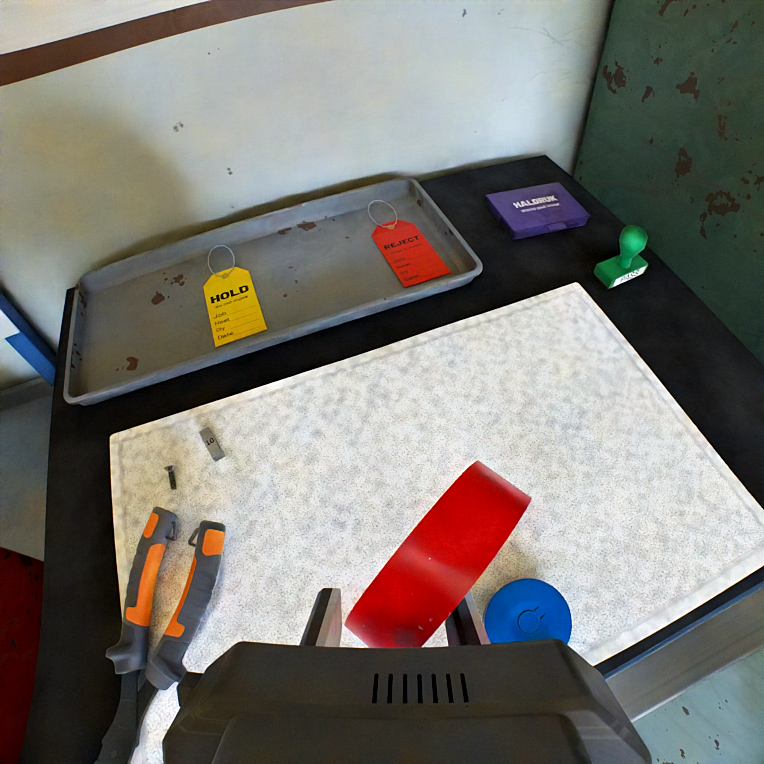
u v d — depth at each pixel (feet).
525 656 0.338
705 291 1.699
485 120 1.965
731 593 0.905
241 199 1.871
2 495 1.814
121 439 1.291
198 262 1.770
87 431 1.332
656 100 1.609
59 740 0.828
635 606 0.906
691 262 1.729
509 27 1.643
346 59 1.568
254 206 1.919
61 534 1.120
